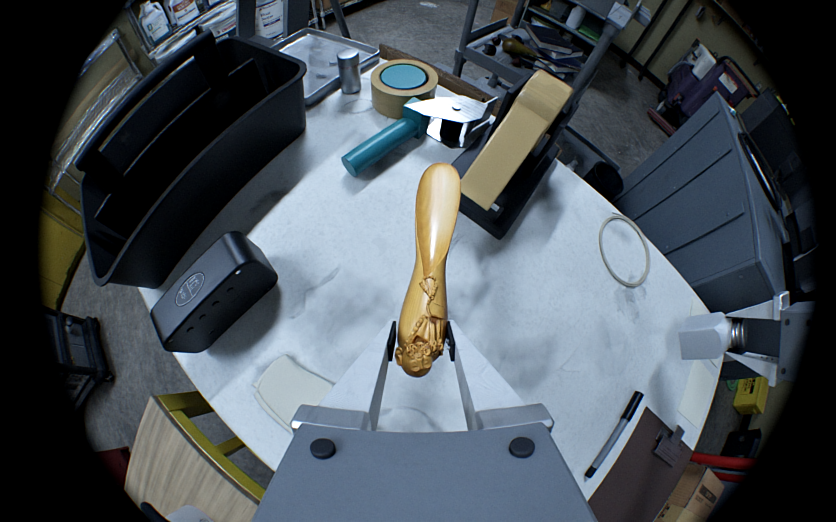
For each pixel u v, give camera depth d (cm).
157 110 28.1
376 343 13.5
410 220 34.1
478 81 126.1
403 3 193.5
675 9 124.7
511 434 5.7
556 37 72.3
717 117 51.2
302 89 30.3
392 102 36.4
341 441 5.4
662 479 23.5
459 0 209.2
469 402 9.2
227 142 24.9
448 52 163.6
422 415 26.7
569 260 34.8
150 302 25.8
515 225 35.6
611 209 39.0
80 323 58.0
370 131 38.4
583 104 163.1
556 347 30.7
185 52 19.2
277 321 28.2
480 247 34.0
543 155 31.3
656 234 67.7
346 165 33.7
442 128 37.4
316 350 27.8
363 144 33.2
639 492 23.0
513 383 28.8
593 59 53.0
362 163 33.0
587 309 32.8
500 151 28.4
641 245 37.6
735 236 33.3
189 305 19.3
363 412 7.6
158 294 26.4
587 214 37.9
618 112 169.2
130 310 83.0
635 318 33.1
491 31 86.3
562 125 26.4
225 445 55.2
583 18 145.7
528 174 35.5
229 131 23.6
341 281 30.7
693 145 64.0
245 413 23.9
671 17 136.1
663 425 27.2
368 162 33.6
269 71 32.7
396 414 26.4
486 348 29.9
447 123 35.8
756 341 31.1
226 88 29.5
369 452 5.2
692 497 23.6
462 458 5.0
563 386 29.0
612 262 35.7
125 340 77.3
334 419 7.1
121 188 21.6
